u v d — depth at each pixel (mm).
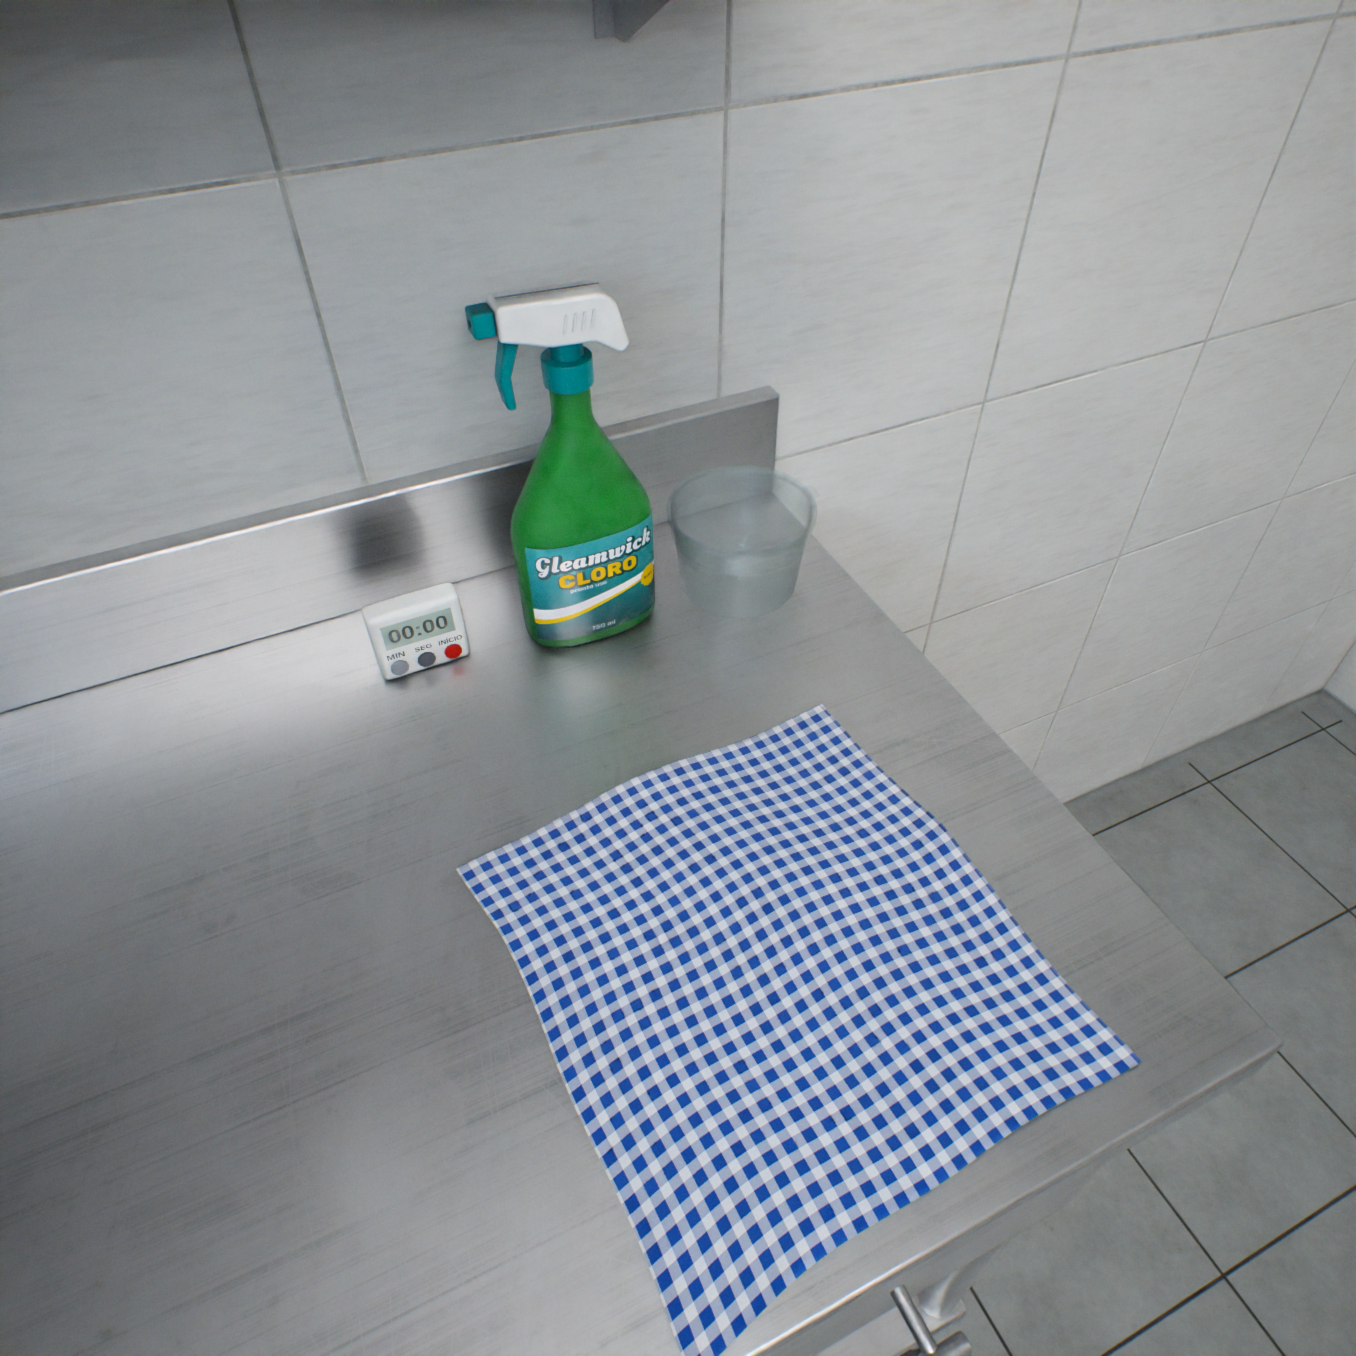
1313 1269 1249
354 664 745
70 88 513
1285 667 1785
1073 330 964
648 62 629
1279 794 1782
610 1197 482
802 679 733
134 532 683
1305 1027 1473
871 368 881
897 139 743
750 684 729
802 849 625
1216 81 840
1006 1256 1260
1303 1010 1492
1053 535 1181
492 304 575
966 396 958
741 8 633
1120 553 1277
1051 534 1177
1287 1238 1274
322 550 737
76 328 586
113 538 680
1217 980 563
